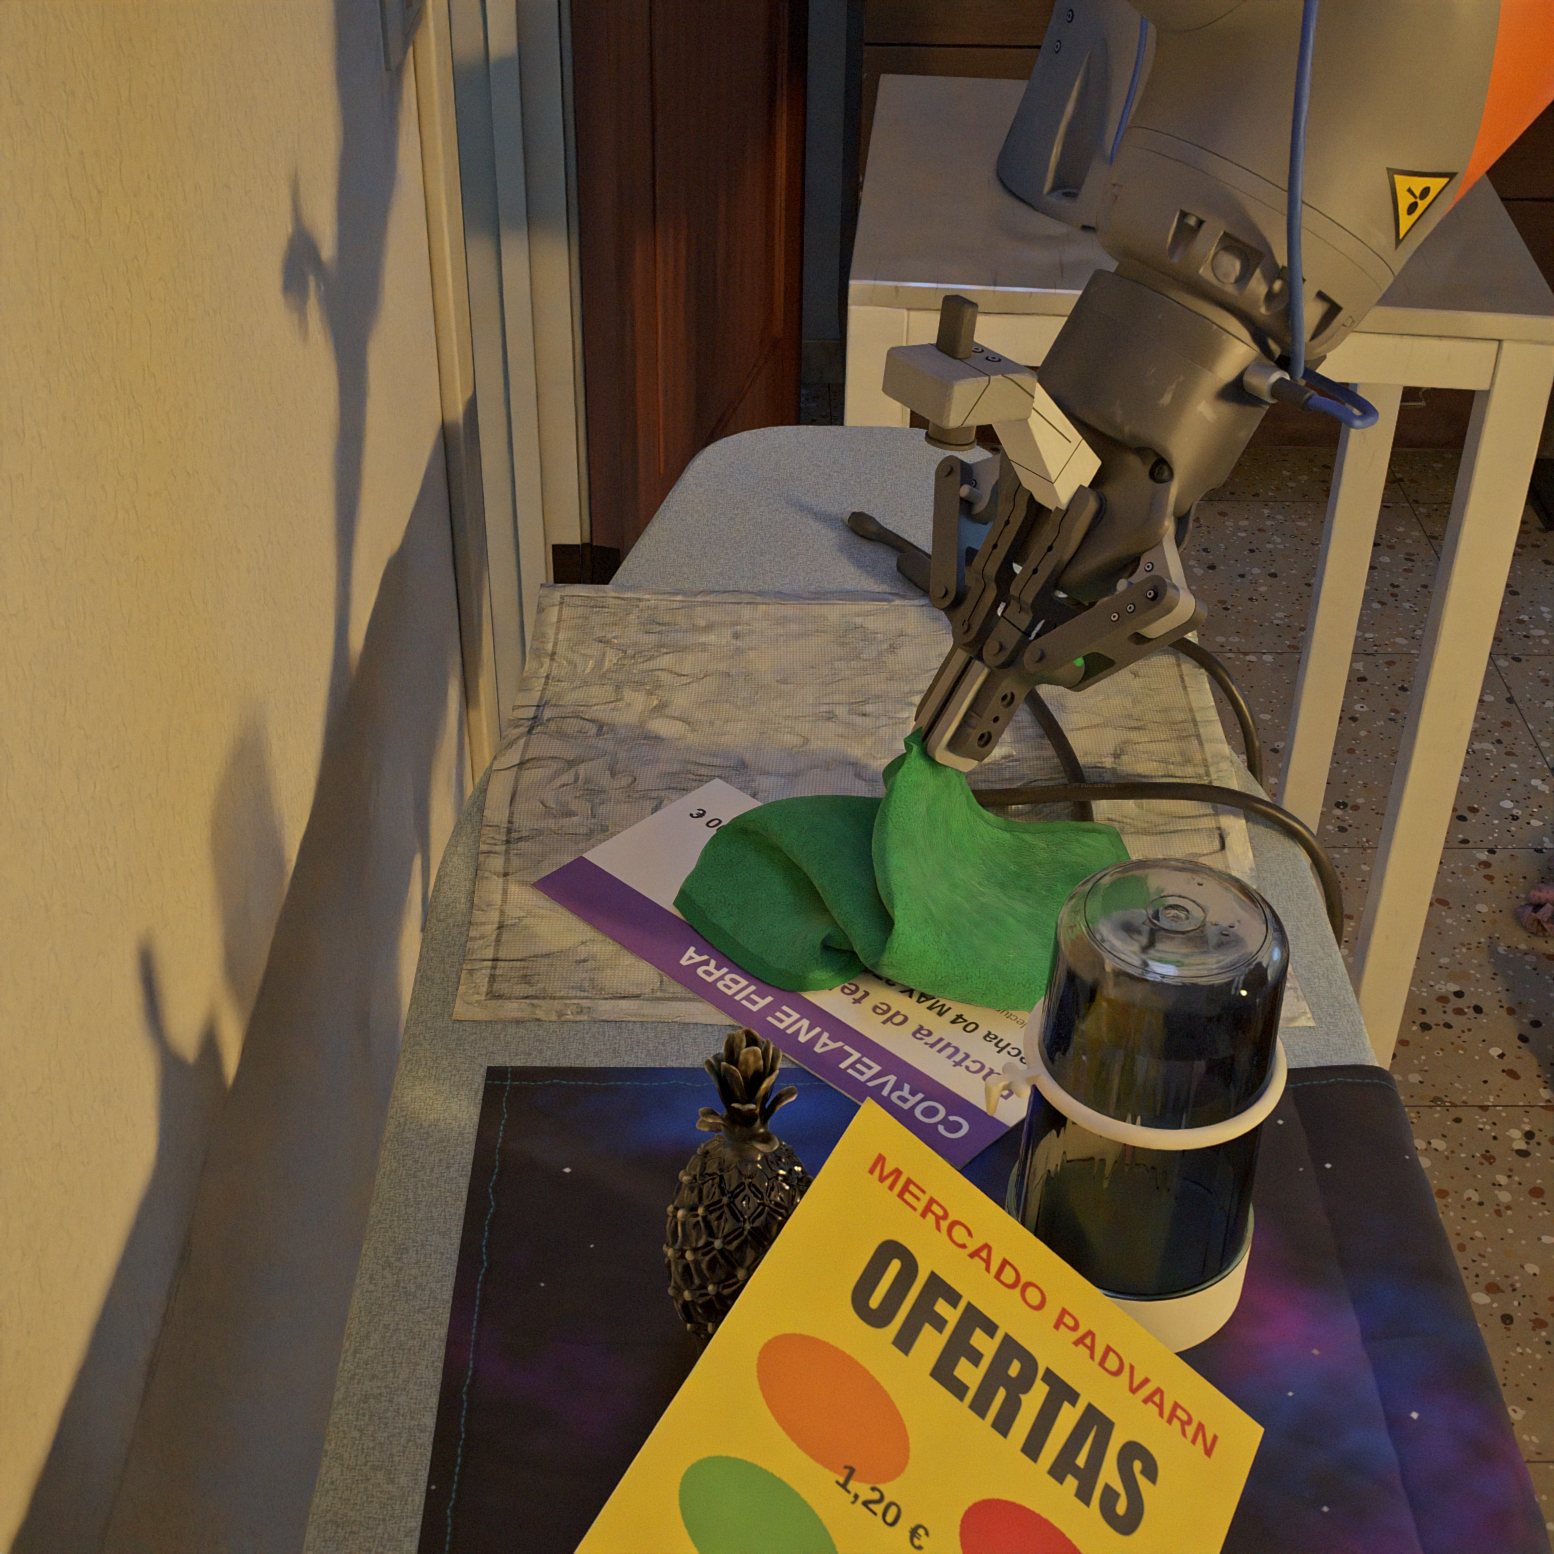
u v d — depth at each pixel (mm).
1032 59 2514
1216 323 696
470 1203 671
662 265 2264
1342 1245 661
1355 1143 695
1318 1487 587
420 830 1174
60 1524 553
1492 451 1263
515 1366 618
